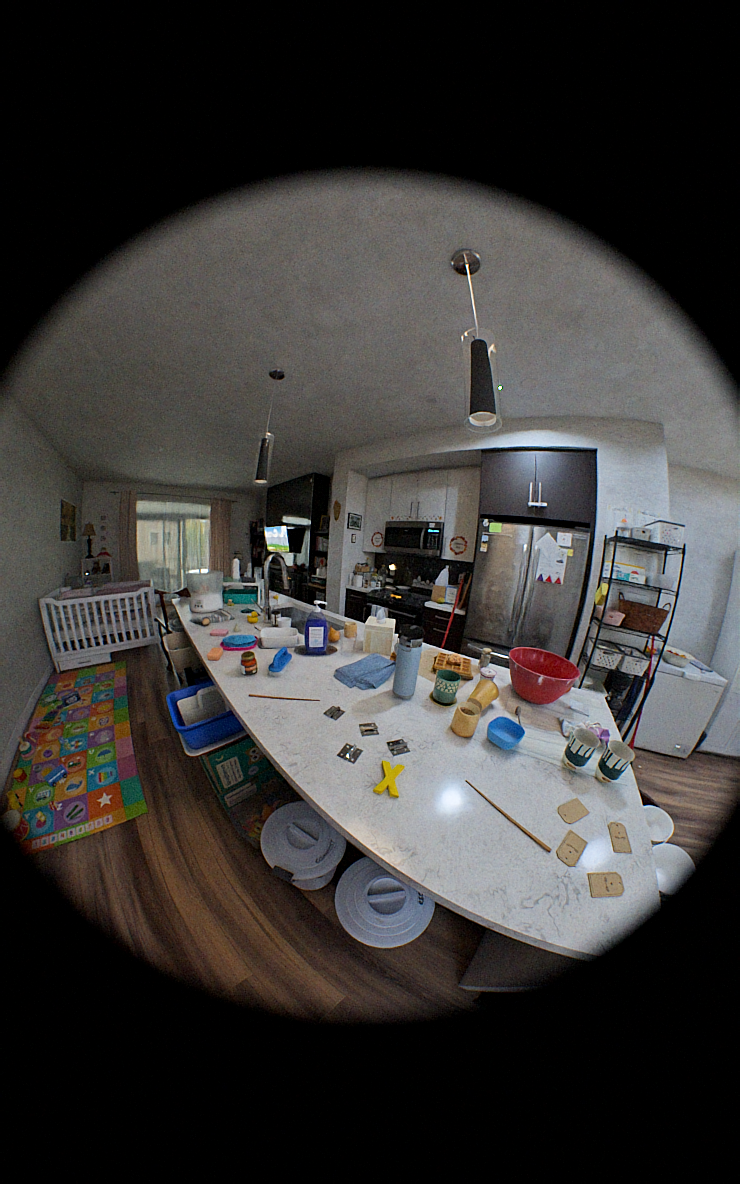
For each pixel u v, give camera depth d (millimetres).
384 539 2875
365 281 536
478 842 270
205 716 858
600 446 1087
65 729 824
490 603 1831
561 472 1362
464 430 1772
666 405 539
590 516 1279
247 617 1339
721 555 747
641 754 996
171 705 775
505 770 432
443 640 2145
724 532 691
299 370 1218
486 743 530
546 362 788
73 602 1453
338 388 1451
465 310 627
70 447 1314
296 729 560
